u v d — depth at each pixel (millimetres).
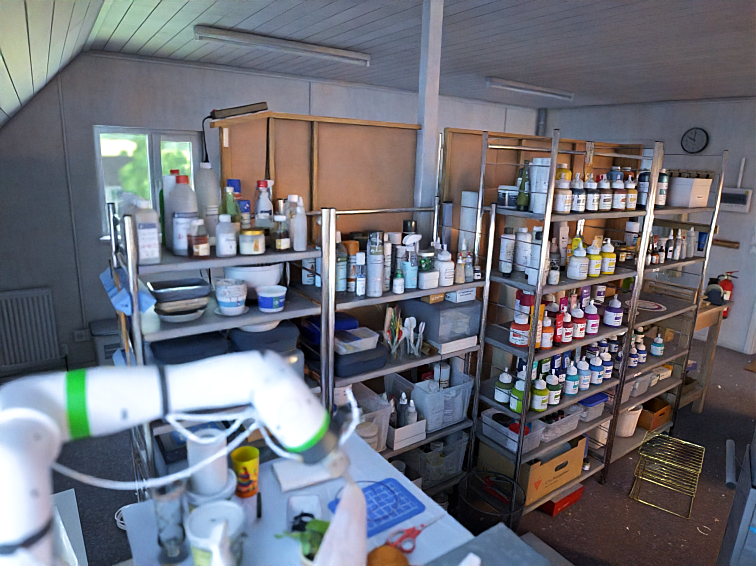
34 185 3503
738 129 4631
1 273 3500
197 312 1507
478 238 2246
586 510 2519
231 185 1671
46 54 2259
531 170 2074
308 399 916
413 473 2268
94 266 3847
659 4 2154
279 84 4383
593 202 2120
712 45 2794
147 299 1355
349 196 2190
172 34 3048
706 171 4840
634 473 2604
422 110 2280
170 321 1493
